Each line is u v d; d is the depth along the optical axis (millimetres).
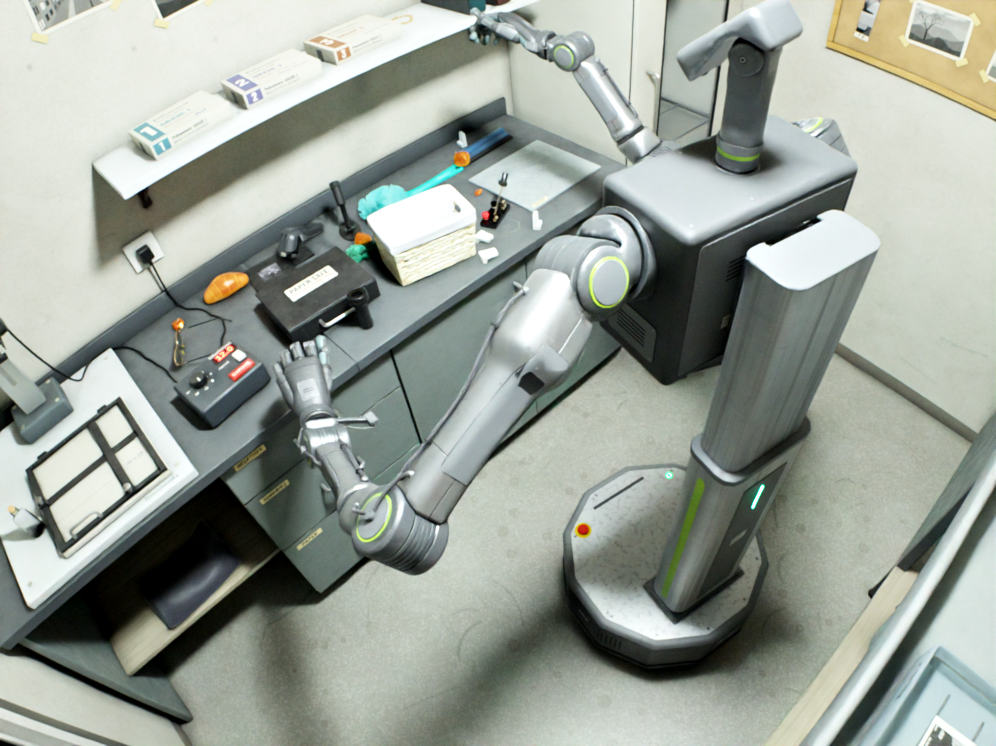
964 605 1105
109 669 1526
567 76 1772
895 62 1541
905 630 955
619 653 1812
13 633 1135
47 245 1267
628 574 1756
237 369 1366
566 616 1973
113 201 1326
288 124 1534
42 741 1097
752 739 1735
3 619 1152
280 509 1590
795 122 970
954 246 1791
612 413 2370
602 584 1746
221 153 1454
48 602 1169
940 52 1423
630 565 1770
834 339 934
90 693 1425
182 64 1240
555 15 1635
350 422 1174
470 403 832
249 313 1569
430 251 1526
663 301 873
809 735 994
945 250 1825
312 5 1358
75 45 1047
